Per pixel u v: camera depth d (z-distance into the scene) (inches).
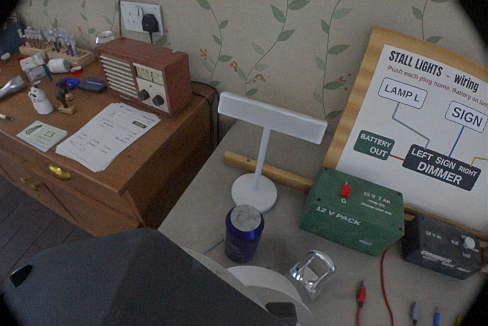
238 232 13.27
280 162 23.30
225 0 21.48
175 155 25.91
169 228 17.92
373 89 18.12
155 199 25.05
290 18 20.48
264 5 20.53
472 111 16.05
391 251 17.67
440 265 15.67
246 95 28.11
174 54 21.80
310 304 14.94
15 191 51.81
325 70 22.50
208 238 17.61
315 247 17.66
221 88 28.83
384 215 15.17
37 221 47.48
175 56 21.52
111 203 24.52
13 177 41.11
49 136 21.37
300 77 24.01
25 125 22.33
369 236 15.70
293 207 19.92
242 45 24.05
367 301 15.13
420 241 15.70
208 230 18.04
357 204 15.65
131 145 21.34
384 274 16.43
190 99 25.62
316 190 16.28
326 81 23.21
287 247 17.54
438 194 18.60
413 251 16.01
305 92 24.92
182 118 24.40
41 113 23.32
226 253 16.33
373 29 16.90
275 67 24.33
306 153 24.39
